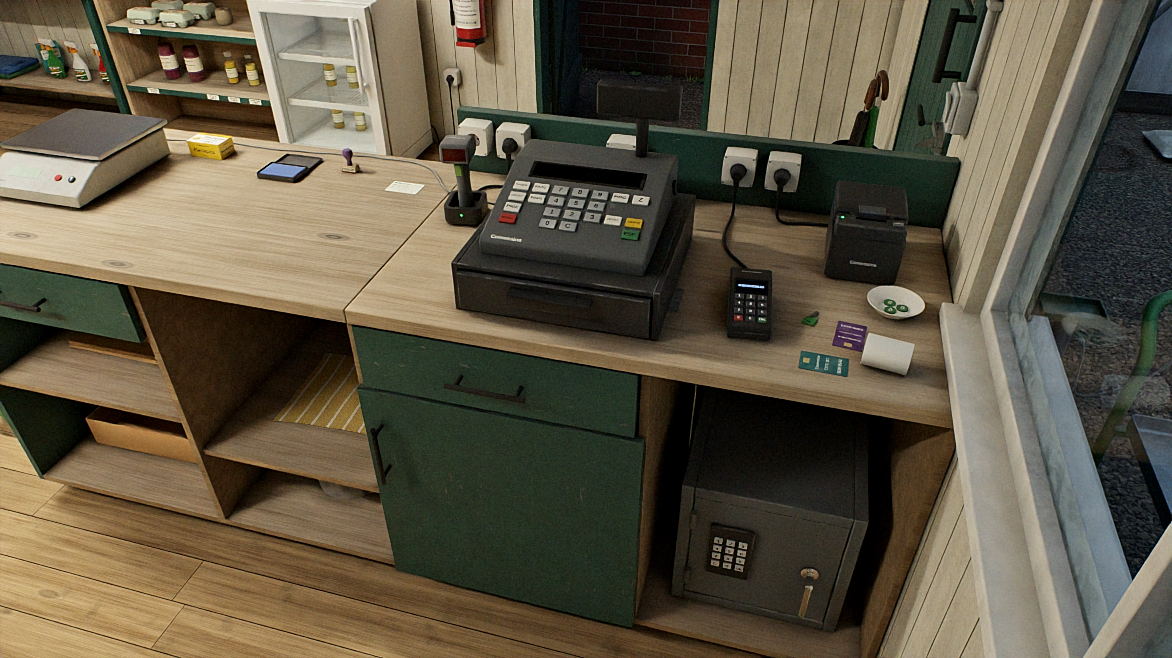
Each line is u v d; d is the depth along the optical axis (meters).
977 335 1.483
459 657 2.001
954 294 1.637
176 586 2.170
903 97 2.981
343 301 1.633
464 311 1.604
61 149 1.979
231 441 2.106
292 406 2.214
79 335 2.269
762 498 1.760
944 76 1.939
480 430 1.707
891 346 1.418
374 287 1.675
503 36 4.084
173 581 2.183
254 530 2.220
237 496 2.264
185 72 4.623
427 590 2.159
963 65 1.917
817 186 1.891
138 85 4.451
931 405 1.375
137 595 2.148
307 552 2.260
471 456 1.764
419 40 4.137
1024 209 1.361
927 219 1.864
